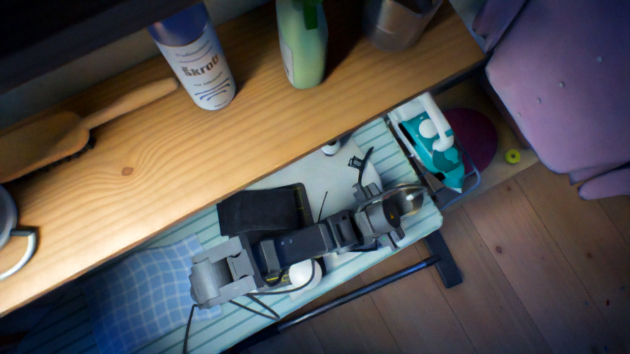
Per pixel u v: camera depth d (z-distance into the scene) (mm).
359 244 867
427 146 1116
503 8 907
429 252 1930
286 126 568
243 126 567
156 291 1064
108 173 551
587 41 740
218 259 687
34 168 521
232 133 565
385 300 1908
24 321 1429
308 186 1123
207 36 421
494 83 1042
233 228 1070
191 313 1046
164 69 580
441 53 593
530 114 989
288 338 1869
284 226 1058
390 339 1877
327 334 1875
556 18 790
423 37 597
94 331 1043
